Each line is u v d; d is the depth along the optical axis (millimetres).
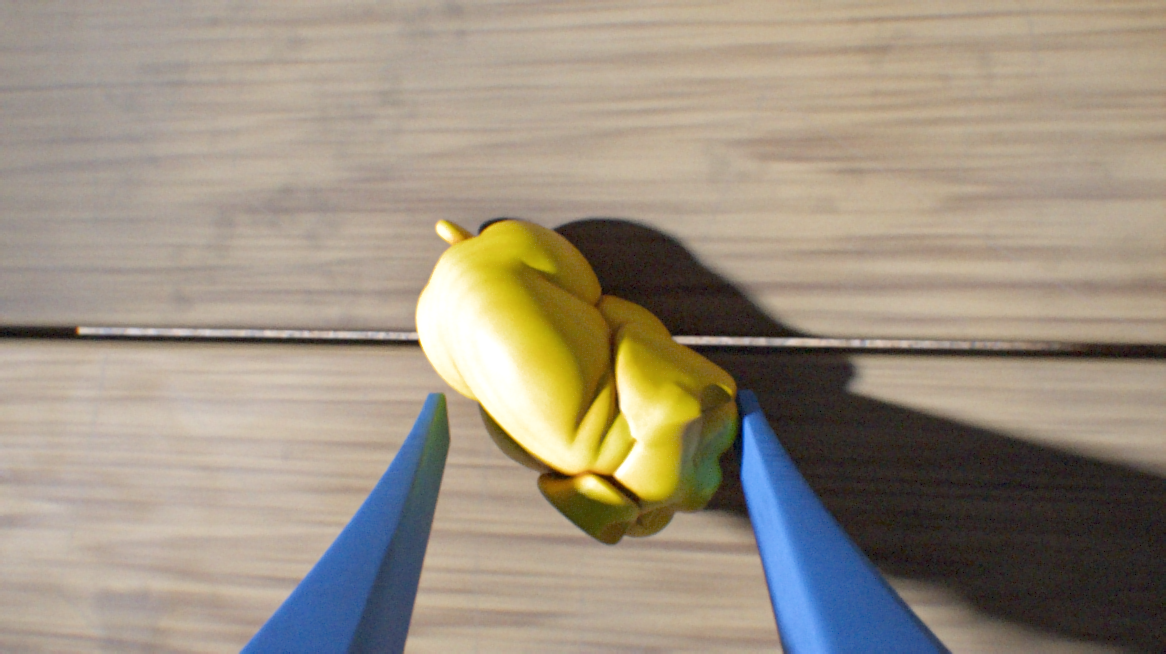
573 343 157
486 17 194
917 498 186
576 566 197
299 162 202
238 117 203
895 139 183
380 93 198
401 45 197
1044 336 182
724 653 193
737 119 188
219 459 208
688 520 193
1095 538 181
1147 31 176
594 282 176
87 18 207
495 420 175
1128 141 177
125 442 211
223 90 203
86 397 212
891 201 184
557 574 198
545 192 194
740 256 189
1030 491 183
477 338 156
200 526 209
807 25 185
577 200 193
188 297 207
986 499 184
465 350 158
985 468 184
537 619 199
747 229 188
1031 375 182
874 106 184
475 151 196
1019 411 182
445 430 177
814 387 188
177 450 209
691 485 165
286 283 203
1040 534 183
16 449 215
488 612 200
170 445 209
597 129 192
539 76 193
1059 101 179
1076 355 188
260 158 203
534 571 198
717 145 188
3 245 213
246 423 206
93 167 209
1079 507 182
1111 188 178
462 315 158
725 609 193
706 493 167
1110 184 178
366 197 200
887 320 185
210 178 205
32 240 212
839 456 188
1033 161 180
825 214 186
